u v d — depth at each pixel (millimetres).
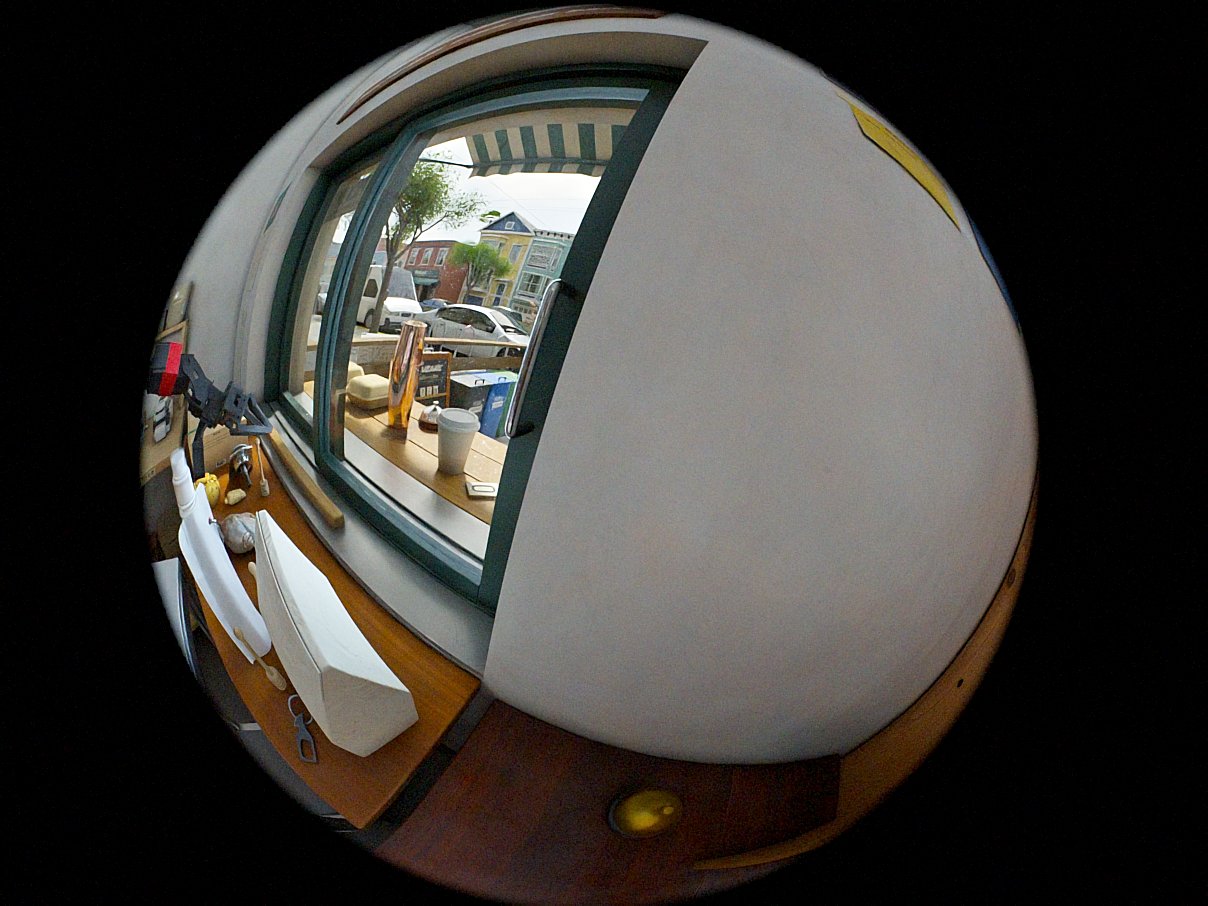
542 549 189
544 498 178
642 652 192
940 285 57
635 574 174
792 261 104
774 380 125
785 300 112
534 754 221
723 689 184
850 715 156
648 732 229
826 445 124
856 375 108
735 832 93
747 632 164
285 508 323
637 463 156
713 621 169
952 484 89
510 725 250
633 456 156
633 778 208
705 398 138
